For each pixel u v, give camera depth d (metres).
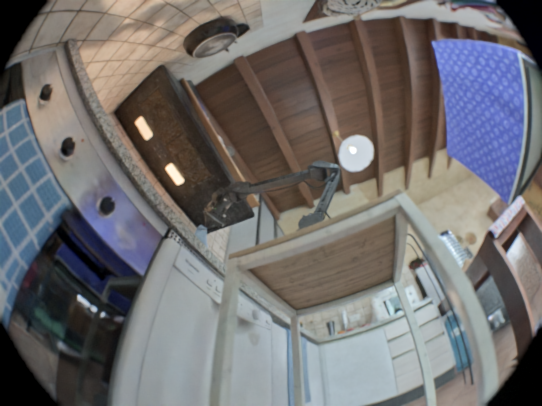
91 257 0.201
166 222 0.417
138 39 0.386
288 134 2.621
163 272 0.335
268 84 2.060
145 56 0.550
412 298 1.254
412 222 0.238
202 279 0.433
